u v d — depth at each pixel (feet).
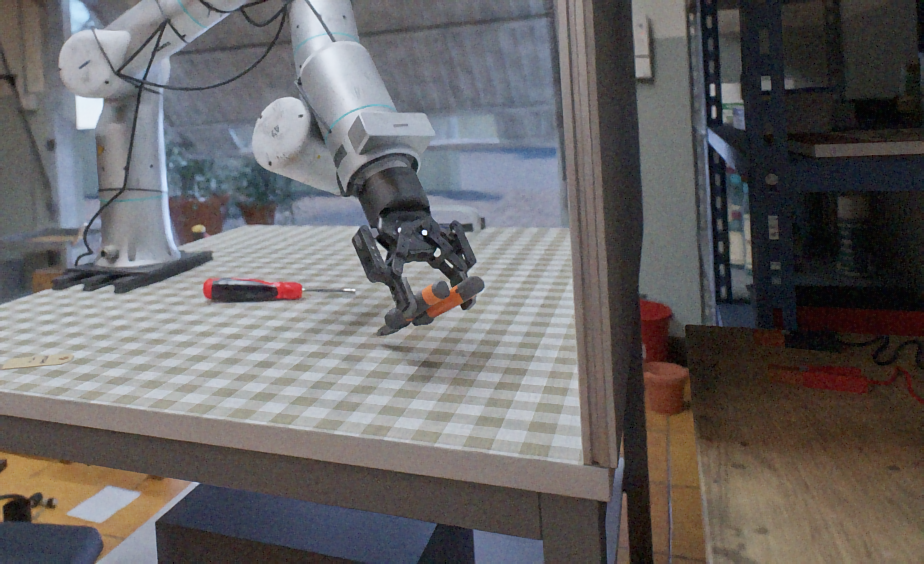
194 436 2.457
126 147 4.587
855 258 6.109
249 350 3.100
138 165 4.606
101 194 4.672
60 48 13.385
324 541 3.322
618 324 2.226
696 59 8.762
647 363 8.532
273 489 2.383
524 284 3.930
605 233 1.930
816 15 8.562
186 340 3.294
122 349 3.219
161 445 2.552
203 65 14.429
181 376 2.835
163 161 4.774
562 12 1.949
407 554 3.188
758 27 2.795
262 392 2.622
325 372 2.785
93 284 4.391
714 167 5.756
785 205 2.782
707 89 5.755
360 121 2.906
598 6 2.106
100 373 2.925
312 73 3.258
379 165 2.960
